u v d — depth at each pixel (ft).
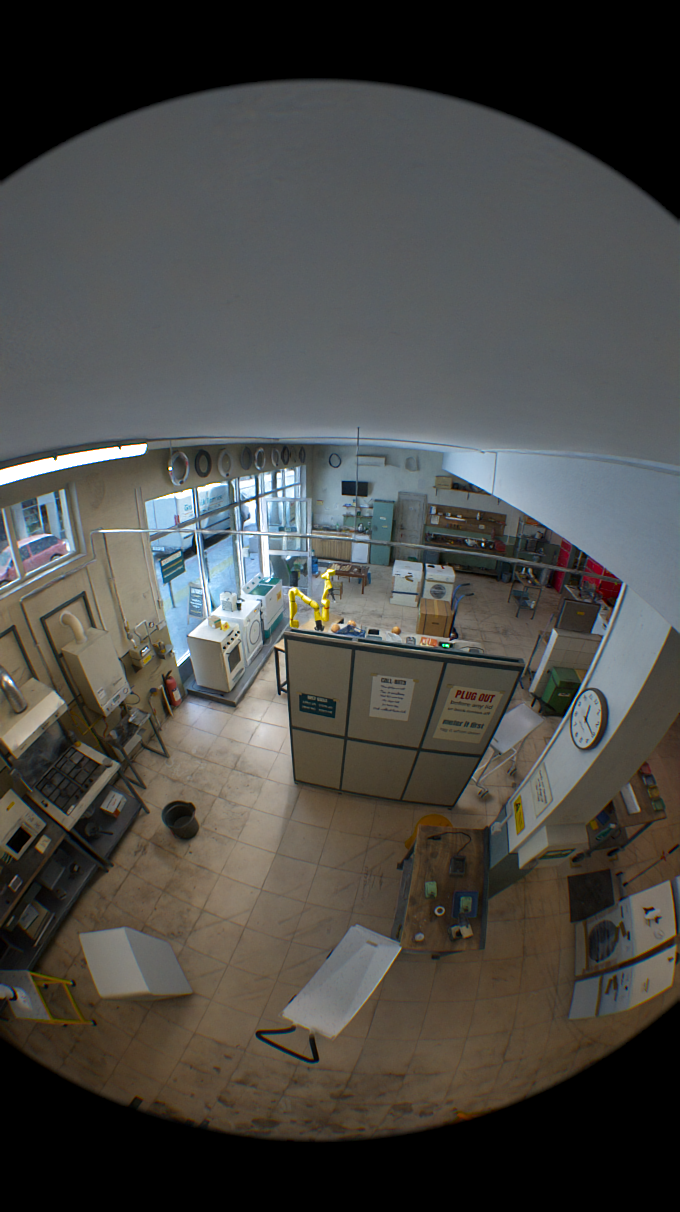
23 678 6.385
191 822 8.173
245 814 9.405
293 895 6.954
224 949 5.217
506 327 0.591
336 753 9.156
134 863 7.161
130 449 4.626
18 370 0.570
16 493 5.525
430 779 8.737
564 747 4.018
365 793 9.817
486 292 0.434
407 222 0.248
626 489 2.734
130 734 9.184
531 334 0.579
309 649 7.648
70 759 7.360
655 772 8.168
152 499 11.406
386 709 7.857
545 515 5.508
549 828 3.825
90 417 1.828
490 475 9.990
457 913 4.322
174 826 8.650
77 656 7.346
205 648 13.374
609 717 3.037
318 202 0.213
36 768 6.471
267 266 0.423
